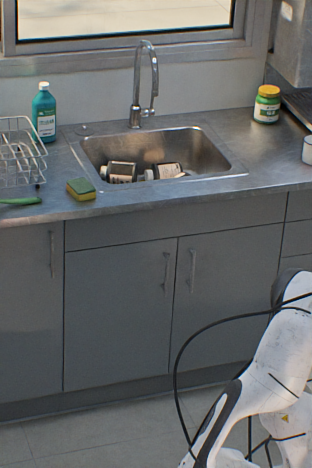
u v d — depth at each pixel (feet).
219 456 6.957
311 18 12.083
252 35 12.913
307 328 6.685
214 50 12.834
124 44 12.488
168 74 12.817
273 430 7.624
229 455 7.167
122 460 12.177
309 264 12.624
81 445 12.350
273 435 7.669
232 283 12.375
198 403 13.096
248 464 6.972
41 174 11.456
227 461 6.910
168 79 12.852
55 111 12.122
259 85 13.326
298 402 7.545
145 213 11.464
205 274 12.172
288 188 11.772
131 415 12.841
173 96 12.995
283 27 12.566
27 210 10.941
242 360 13.356
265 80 13.241
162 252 11.807
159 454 12.294
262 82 13.319
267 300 12.692
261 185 11.672
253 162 12.128
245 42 12.933
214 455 6.798
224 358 12.939
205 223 11.802
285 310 6.881
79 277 11.604
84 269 11.572
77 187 11.192
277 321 6.737
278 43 12.748
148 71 12.707
